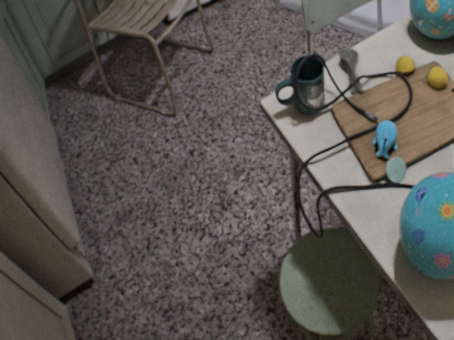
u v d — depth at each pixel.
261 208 1.725
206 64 2.244
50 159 1.342
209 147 1.910
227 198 1.751
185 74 2.200
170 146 1.912
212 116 2.022
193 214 1.701
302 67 1.015
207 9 2.547
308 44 1.439
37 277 1.249
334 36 2.376
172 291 1.498
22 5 1.762
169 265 1.561
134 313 1.435
